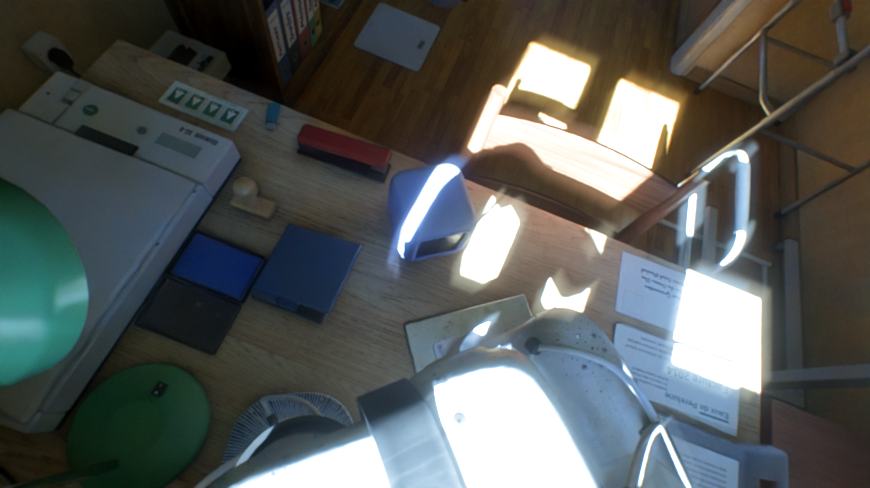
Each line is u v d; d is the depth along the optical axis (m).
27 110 0.553
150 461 0.463
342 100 1.635
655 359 0.632
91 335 0.471
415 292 0.612
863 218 1.474
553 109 1.816
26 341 0.212
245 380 0.529
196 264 0.558
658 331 0.659
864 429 1.230
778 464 0.558
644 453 0.210
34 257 0.210
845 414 1.293
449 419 0.145
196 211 0.569
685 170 1.820
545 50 1.947
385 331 0.583
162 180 0.537
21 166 0.512
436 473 0.132
